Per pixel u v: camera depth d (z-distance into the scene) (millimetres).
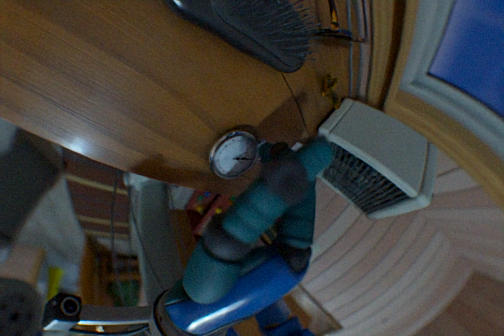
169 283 201
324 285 479
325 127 174
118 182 589
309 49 89
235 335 81
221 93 79
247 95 92
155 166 77
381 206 140
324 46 94
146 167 72
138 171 68
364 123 143
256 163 153
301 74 107
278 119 130
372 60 145
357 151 134
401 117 183
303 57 72
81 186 326
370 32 92
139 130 56
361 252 448
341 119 168
